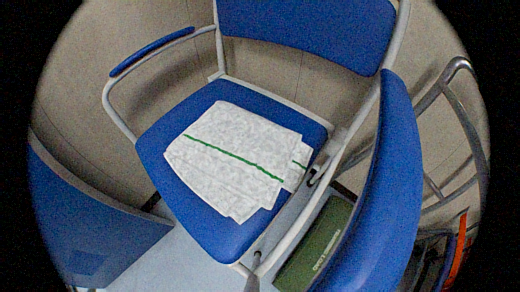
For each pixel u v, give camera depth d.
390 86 0.091
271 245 0.602
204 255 0.569
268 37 0.300
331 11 0.160
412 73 0.167
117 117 0.268
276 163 0.255
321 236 0.520
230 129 0.282
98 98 0.228
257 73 0.544
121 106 0.323
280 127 0.287
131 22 0.174
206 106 0.368
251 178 0.236
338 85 0.364
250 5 0.239
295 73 0.437
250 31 0.311
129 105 0.350
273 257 0.236
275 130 0.277
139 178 0.531
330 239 0.502
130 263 0.445
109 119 0.300
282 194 0.248
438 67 0.085
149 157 0.290
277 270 0.535
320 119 0.353
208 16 0.366
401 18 0.072
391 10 0.074
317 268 0.441
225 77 0.469
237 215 0.217
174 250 0.567
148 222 0.441
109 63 0.203
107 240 0.271
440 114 0.145
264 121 0.285
